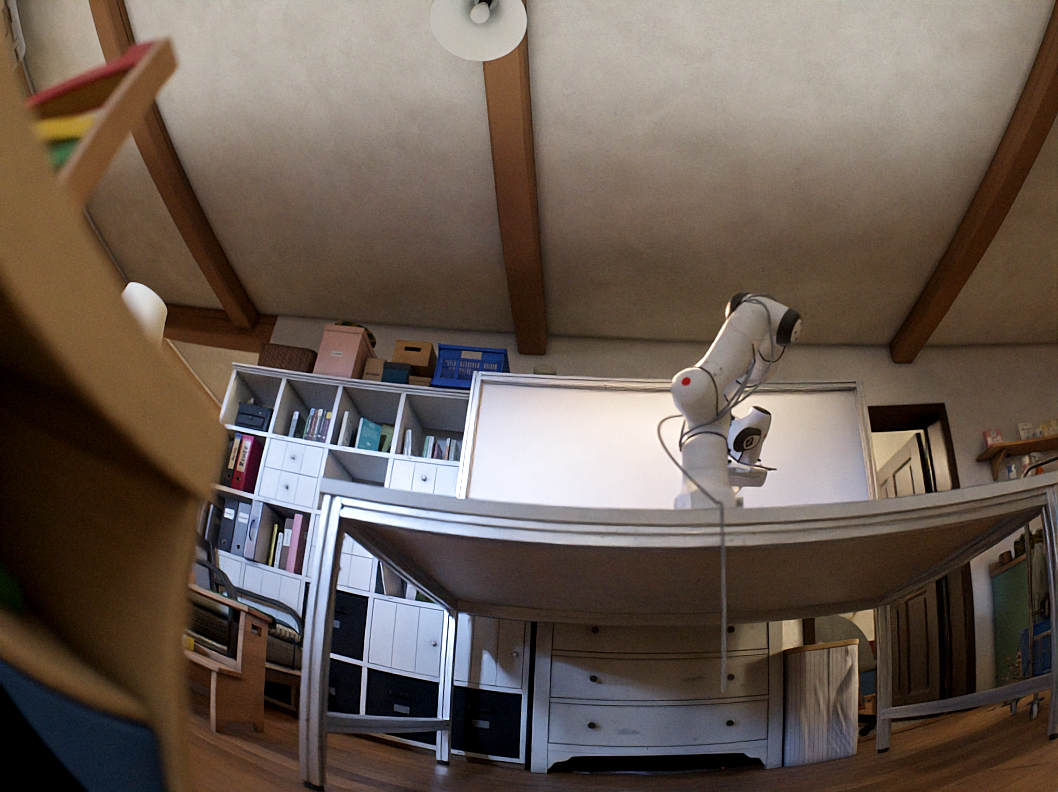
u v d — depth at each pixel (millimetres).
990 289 3422
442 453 3255
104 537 314
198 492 362
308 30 2255
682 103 2561
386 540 1509
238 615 1494
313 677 969
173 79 2360
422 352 3242
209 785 464
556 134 2702
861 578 1826
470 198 2999
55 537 293
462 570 1719
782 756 1951
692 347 3840
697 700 2129
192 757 574
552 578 1709
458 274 3435
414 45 2349
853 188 2872
